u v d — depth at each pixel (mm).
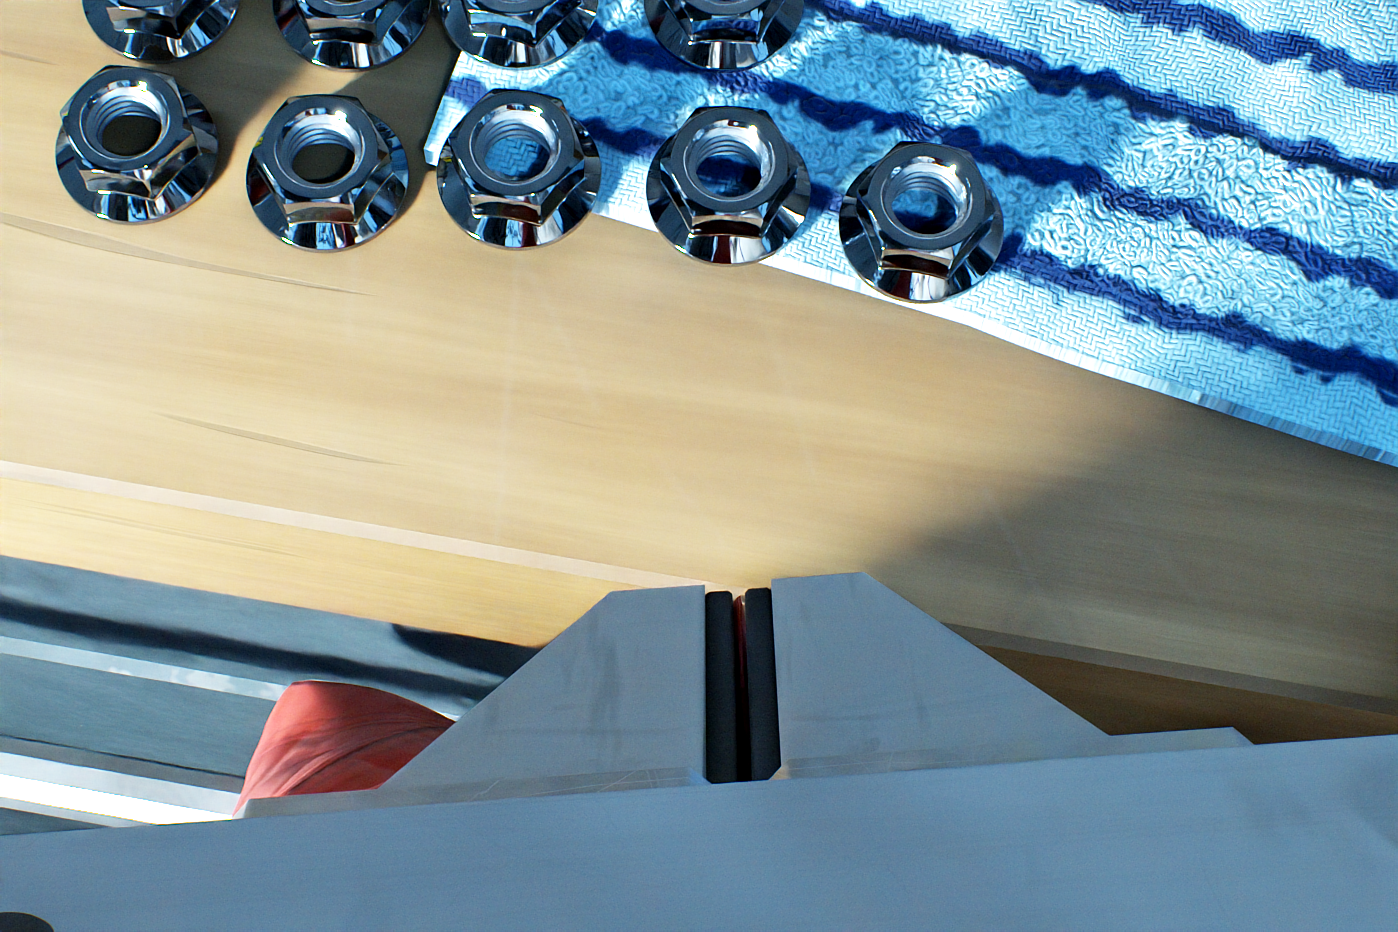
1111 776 150
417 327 367
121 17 374
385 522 358
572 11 373
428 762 185
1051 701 187
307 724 454
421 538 358
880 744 182
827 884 142
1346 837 142
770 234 363
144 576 394
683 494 359
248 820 154
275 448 361
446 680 519
